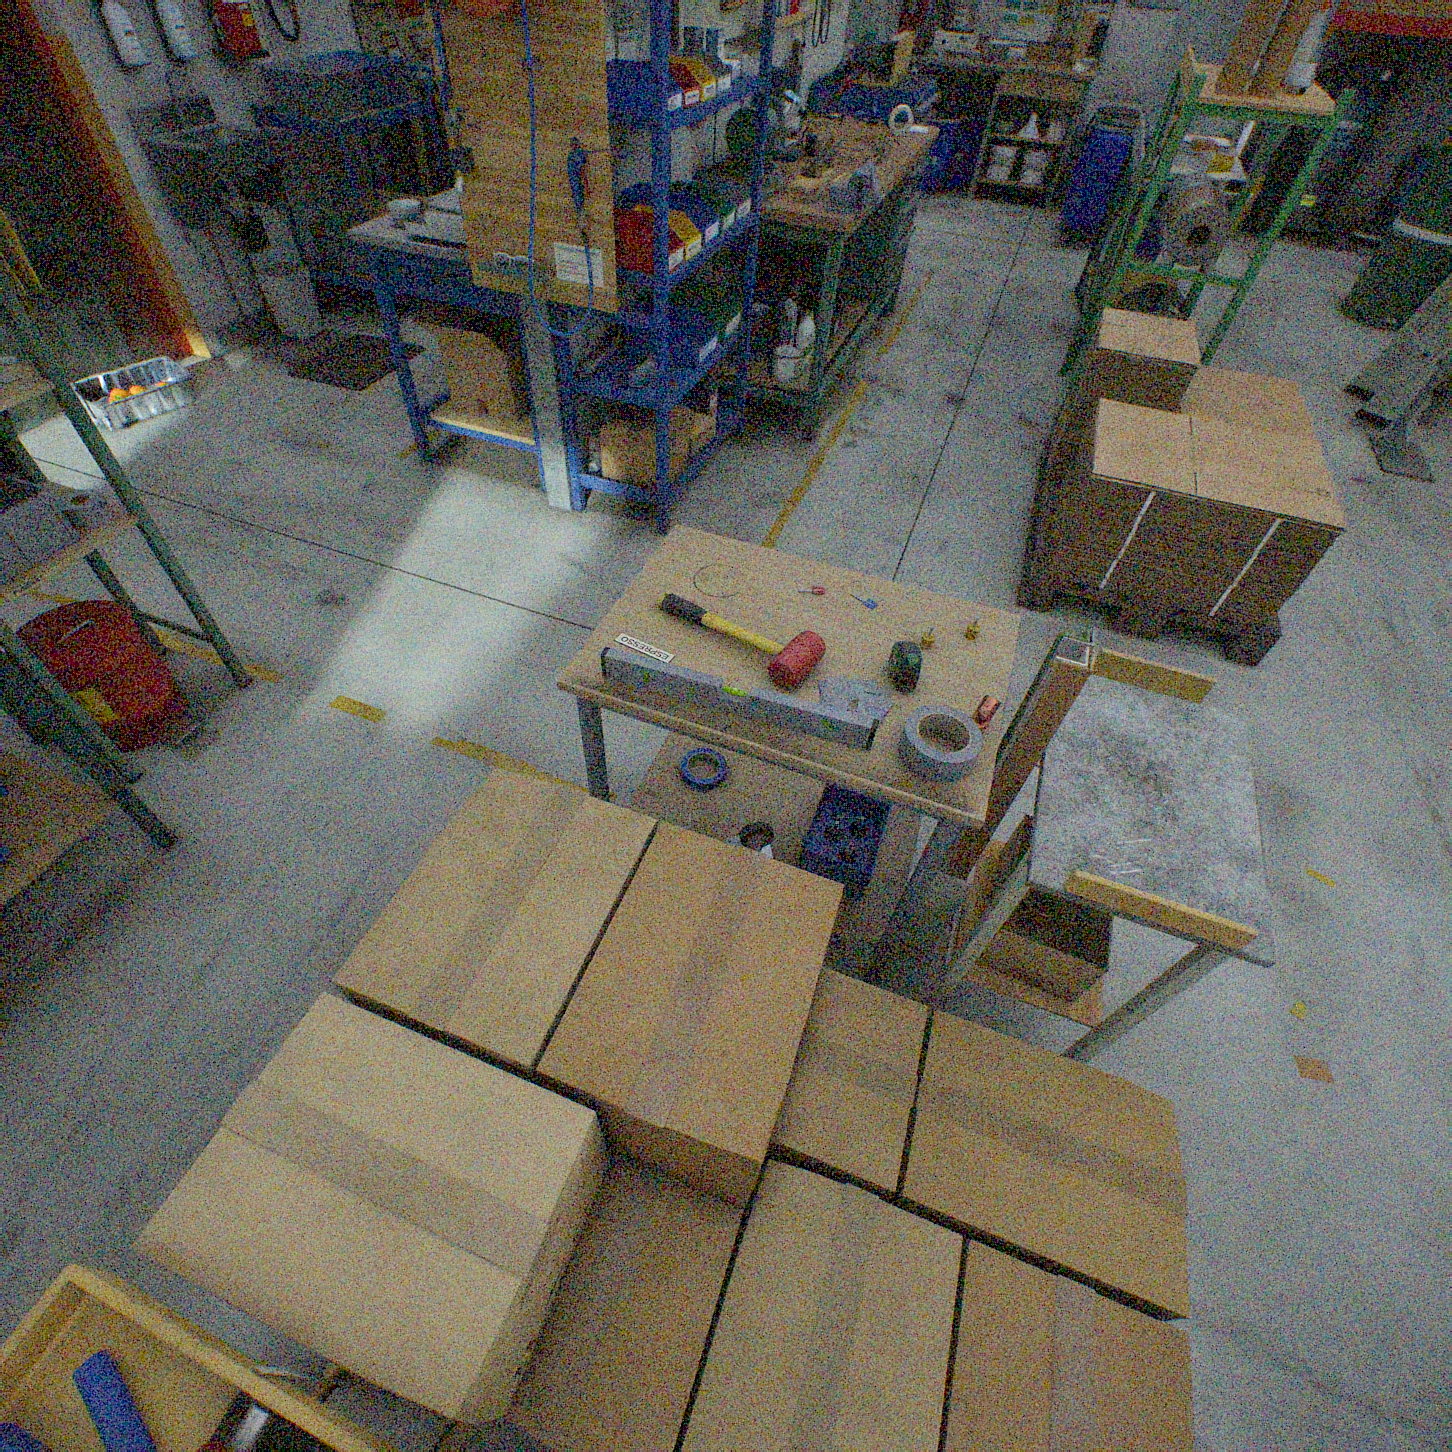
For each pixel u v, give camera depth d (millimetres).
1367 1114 1563
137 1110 1478
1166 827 1155
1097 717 1307
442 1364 714
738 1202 1020
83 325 3923
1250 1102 1570
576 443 2740
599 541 2817
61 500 1741
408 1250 770
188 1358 684
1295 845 2012
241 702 2207
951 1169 1088
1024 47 5792
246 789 2000
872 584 1405
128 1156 1425
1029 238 5618
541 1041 912
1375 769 2206
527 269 2234
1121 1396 929
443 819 1961
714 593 1369
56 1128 1452
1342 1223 1430
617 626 1298
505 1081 881
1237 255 5538
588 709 1261
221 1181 803
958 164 6410
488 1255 768
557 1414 897
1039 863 1102
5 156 4200
